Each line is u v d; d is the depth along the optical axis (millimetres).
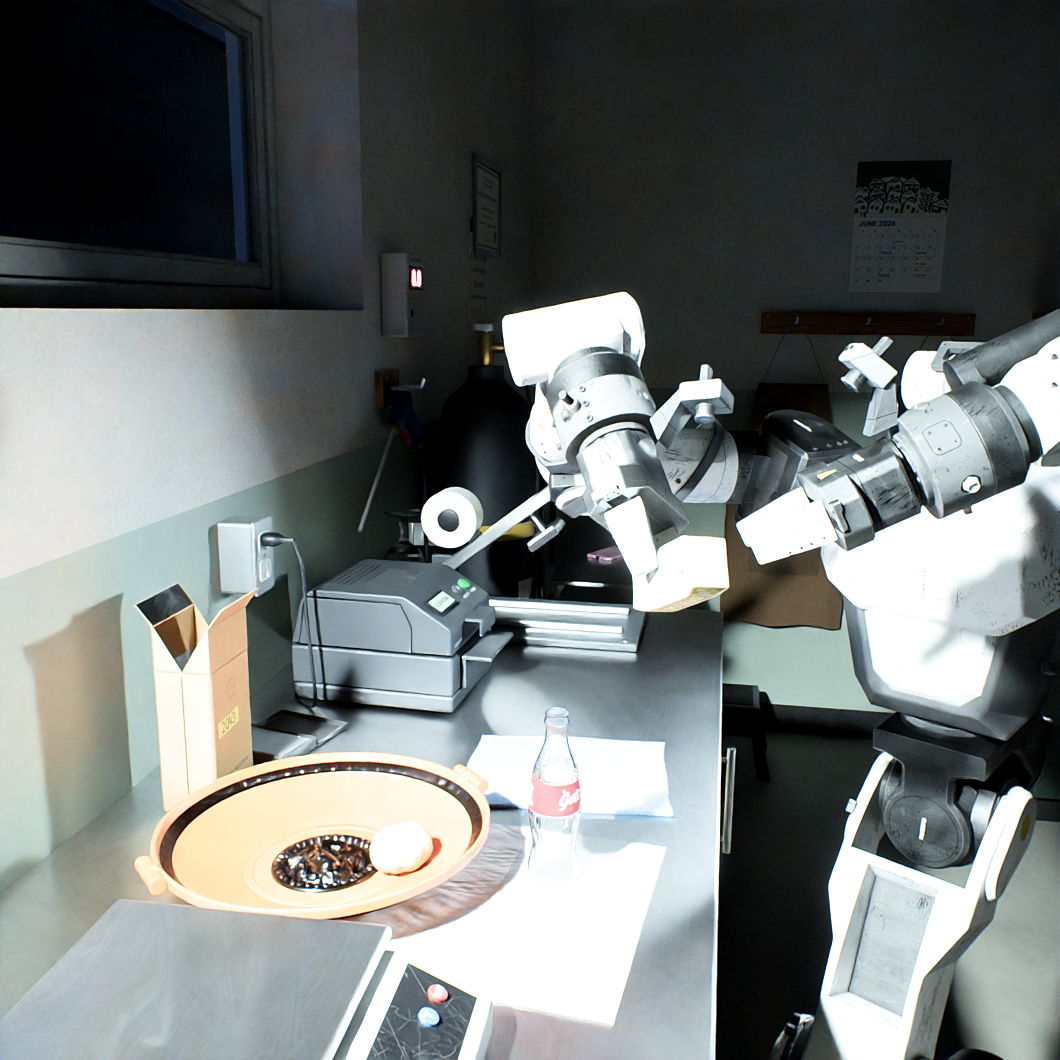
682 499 1233
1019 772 1284
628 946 923
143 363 1207
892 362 3379
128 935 791
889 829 1239
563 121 3419
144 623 1236
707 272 3430
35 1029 688
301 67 1860
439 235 2400
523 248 3374
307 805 1131
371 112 1918
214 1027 691
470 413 2241
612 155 3412
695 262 3431
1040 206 3207
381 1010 738
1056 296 3249
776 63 3265
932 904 1187
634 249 3459
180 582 1314
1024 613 1036
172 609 1170
